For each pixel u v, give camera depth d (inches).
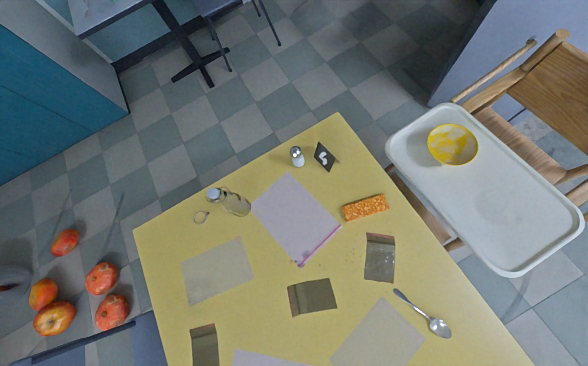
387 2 71.75
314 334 21.69
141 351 33.91
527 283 44.03
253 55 73.28
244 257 24.93
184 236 26.74
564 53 23.42
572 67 23.49
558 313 41.93
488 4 40.35
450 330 19.94
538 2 31.61
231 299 23.78
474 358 19.39
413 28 67.09
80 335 53.75
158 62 78.90
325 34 71.47
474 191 23.39
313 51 70.06
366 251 23.26
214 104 69.39
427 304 21.08
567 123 26.51
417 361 19.90
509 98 45.27
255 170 28.03
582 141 26.24
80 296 56.75
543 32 34.05
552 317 41.88
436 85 57.70
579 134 26.11
